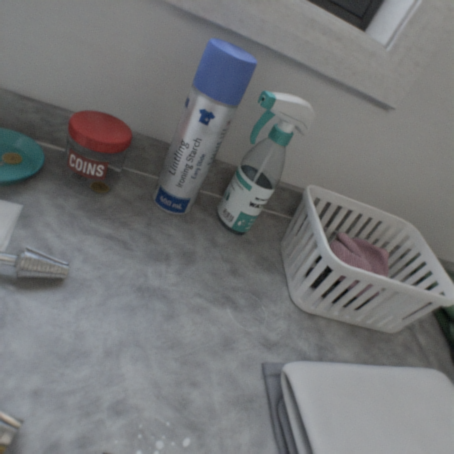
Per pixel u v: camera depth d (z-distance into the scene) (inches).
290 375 12.66
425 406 14.37
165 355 13.15
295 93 19.72
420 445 13.04
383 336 19.30
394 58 18.27
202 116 15.89
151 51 17.61
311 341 16.79
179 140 17.03
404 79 18.89
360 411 12.94
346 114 20.84
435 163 23.81
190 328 14.51
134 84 18.66
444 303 17.06
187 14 16.60
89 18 16.30
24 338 11.41
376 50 17.98
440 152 23.21
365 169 23.69
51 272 13.00
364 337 18.59
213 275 17.38
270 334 16.06
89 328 12.70
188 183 18.24
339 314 18.15
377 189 24.96
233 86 15.08
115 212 17.87
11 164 17.07
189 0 15.60
